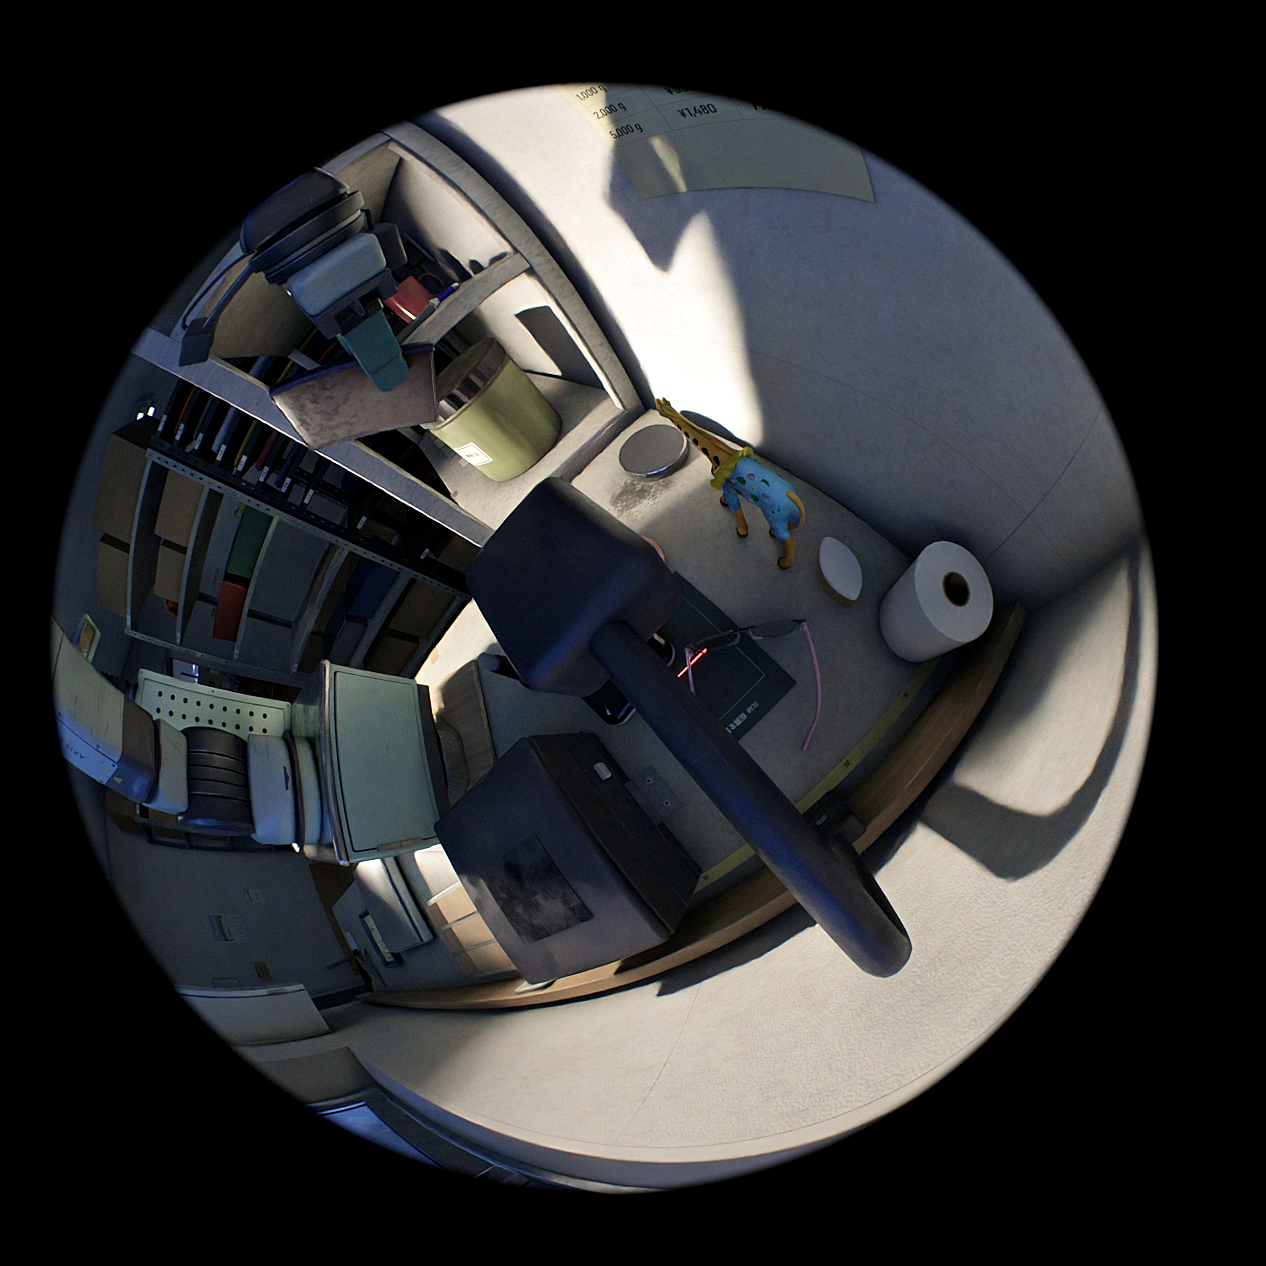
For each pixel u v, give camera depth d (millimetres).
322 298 58
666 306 251
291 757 262
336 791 269
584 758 329
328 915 1243
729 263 145
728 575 372
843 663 291
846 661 290
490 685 504
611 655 106
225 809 150
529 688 443
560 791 254
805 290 126
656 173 68
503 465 552
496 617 126
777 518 263
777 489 242
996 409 69
